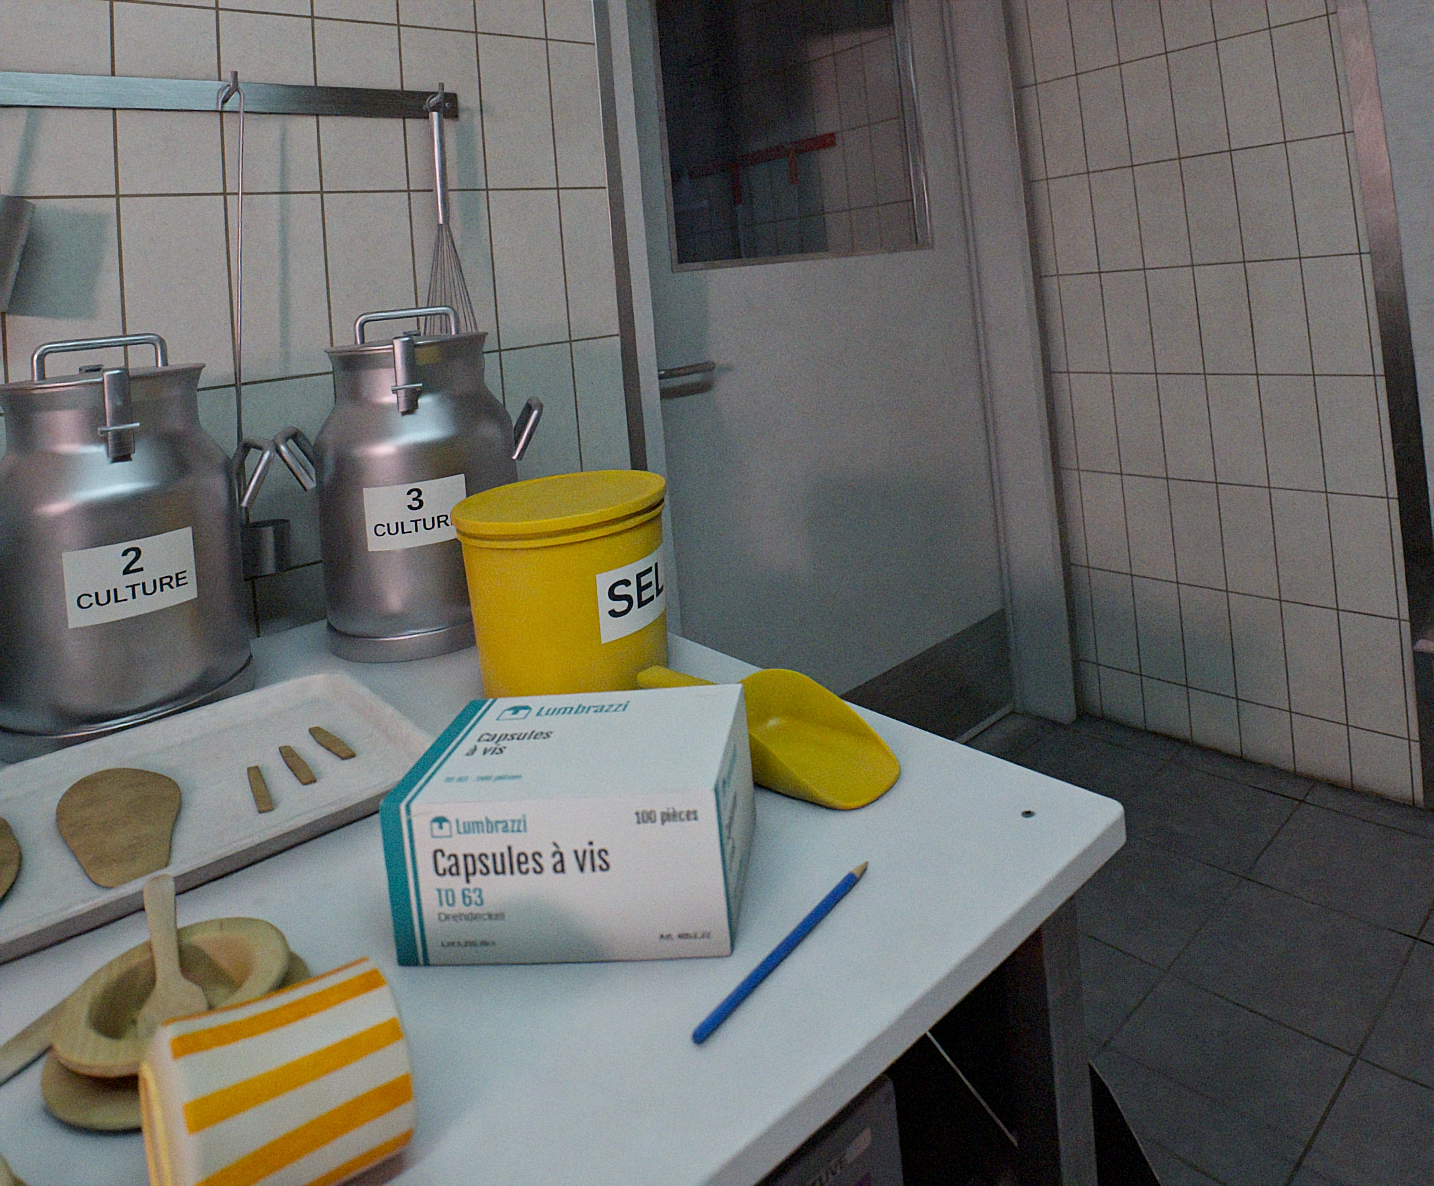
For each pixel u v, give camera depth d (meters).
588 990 0.491
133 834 0.651
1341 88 1.870
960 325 2.410
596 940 0.513
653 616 0.889
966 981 0.493
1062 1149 0.581
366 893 0.589
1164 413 2.173
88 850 0.632
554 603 0.829
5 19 1.040
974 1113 0.751
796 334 2.028
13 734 0.794
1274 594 1.991
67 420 0.841
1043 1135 0.591
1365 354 1.850
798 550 1.963
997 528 2.422
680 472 1.788
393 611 0.999
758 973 0.486
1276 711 1.988
